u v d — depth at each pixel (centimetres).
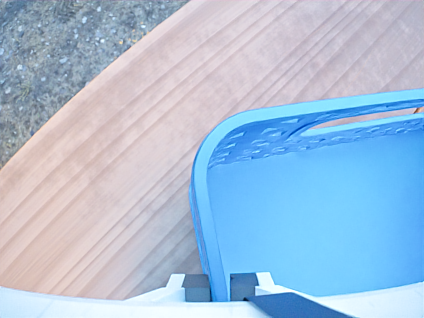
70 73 96.0
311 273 21.3
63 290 19.9
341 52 23.8
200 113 22.1
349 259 21.7
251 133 13.0
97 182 20.9
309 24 23.7
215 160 18.2
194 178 10.1
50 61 95.5
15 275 19.6
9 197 20.0
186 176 21.6
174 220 21.2
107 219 20.7
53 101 94.6
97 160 21.0
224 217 20.9
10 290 7.9
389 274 22.0
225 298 9.9
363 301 7.1
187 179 21.6
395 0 25.1
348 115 12.6
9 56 93.9
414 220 22.6
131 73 21.7
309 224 21.6
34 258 19.9
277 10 23.4
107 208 20.8
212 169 21.1
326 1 24.1
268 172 21.5
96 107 21.3
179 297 10.9
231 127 10.3
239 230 21.0
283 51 23.2
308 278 21.2
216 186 21.1
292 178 21.7
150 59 22.0
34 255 19.9
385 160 22.7
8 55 93.8
